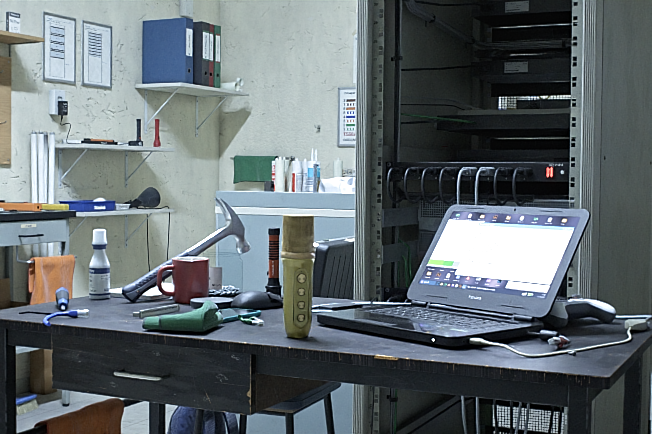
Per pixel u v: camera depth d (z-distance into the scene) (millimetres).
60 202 4670
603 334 1729
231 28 5991
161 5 5476
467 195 2373
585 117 2144
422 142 2776
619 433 2540
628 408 1869
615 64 2337
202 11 5847
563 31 3135
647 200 2867
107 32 5052
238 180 5916
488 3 2938
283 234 1658
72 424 2059
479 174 2260
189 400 1695
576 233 1777
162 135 5521
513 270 1824
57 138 4747
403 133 2644
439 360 1472
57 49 4719
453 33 2865
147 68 5301
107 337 1733
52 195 4570
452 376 1500
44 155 4581
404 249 2525
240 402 1651
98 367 1779
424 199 2328
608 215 2303
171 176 5610
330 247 2425
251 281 3166
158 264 5520
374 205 2400
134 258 5321
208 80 5381
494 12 2931
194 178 5821
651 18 2854
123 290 2078
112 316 1889
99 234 2141
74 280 4886
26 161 4561
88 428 2117
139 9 5298
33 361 4562
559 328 1794
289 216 1648
